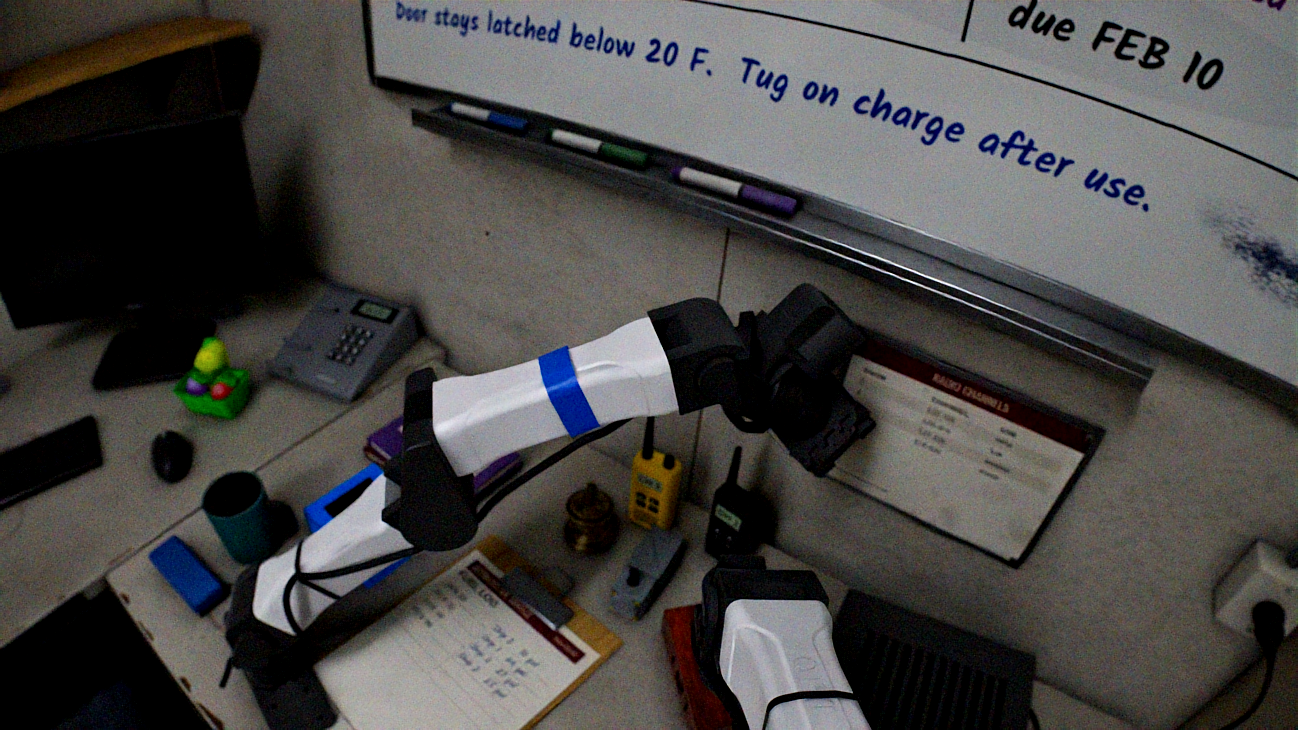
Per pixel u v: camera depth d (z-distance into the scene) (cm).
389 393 108.0
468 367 118.4
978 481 69.5
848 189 61.8
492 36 77.2
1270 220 40.6
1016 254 55.2
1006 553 71.3
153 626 70.2
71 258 95.9
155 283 103.7
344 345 109.9
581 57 71.6
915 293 55.9
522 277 98.2
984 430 66.3
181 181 96.7
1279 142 37.8
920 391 68.8
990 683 63.8
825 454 62.1
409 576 81.0
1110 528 62.7
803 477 85.2
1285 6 33.2
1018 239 54.5
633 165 70.9
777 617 39.1
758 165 66.1
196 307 124.4
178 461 88.7
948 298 54.3
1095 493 62.2
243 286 109.6
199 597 71.4
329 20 96.0
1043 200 51.6
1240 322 45.3
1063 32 44.3
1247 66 37.0
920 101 53.9
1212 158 41.6
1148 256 48.1
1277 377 44.8
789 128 62.2
